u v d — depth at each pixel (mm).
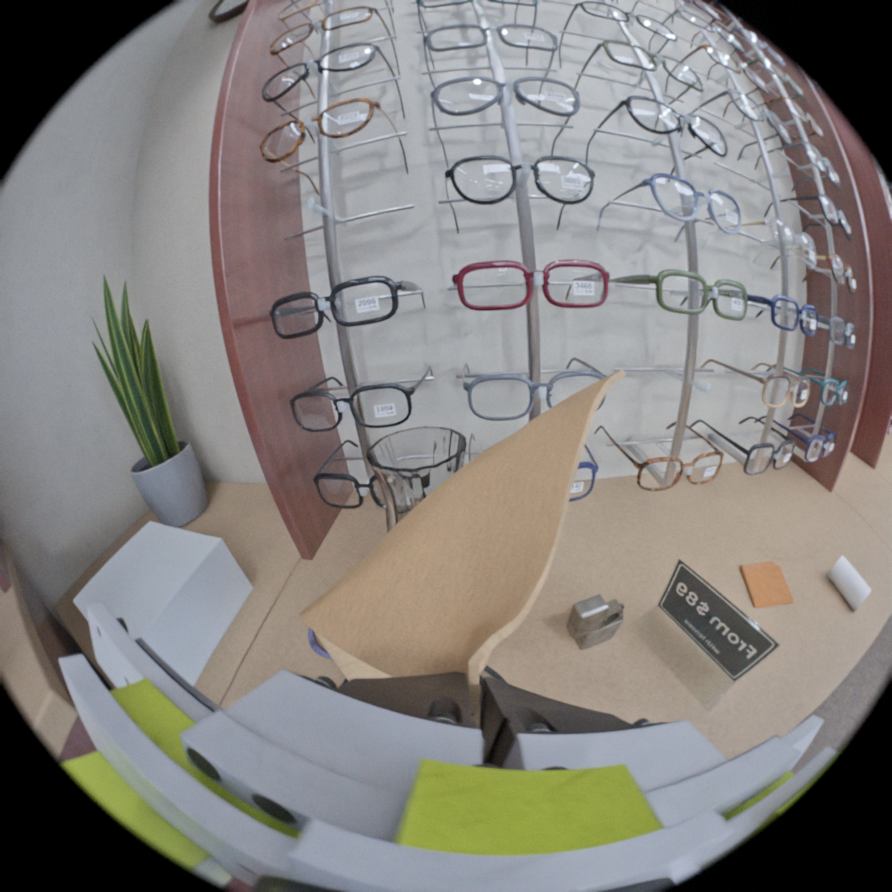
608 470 467
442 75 231
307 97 246
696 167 238
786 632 127
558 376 257
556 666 208
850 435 200
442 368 426
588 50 167
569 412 141
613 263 338
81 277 256
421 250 360
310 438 395
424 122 275
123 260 363
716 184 241
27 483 164
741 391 378
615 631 212
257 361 286
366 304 246
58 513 234
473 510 137
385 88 245
